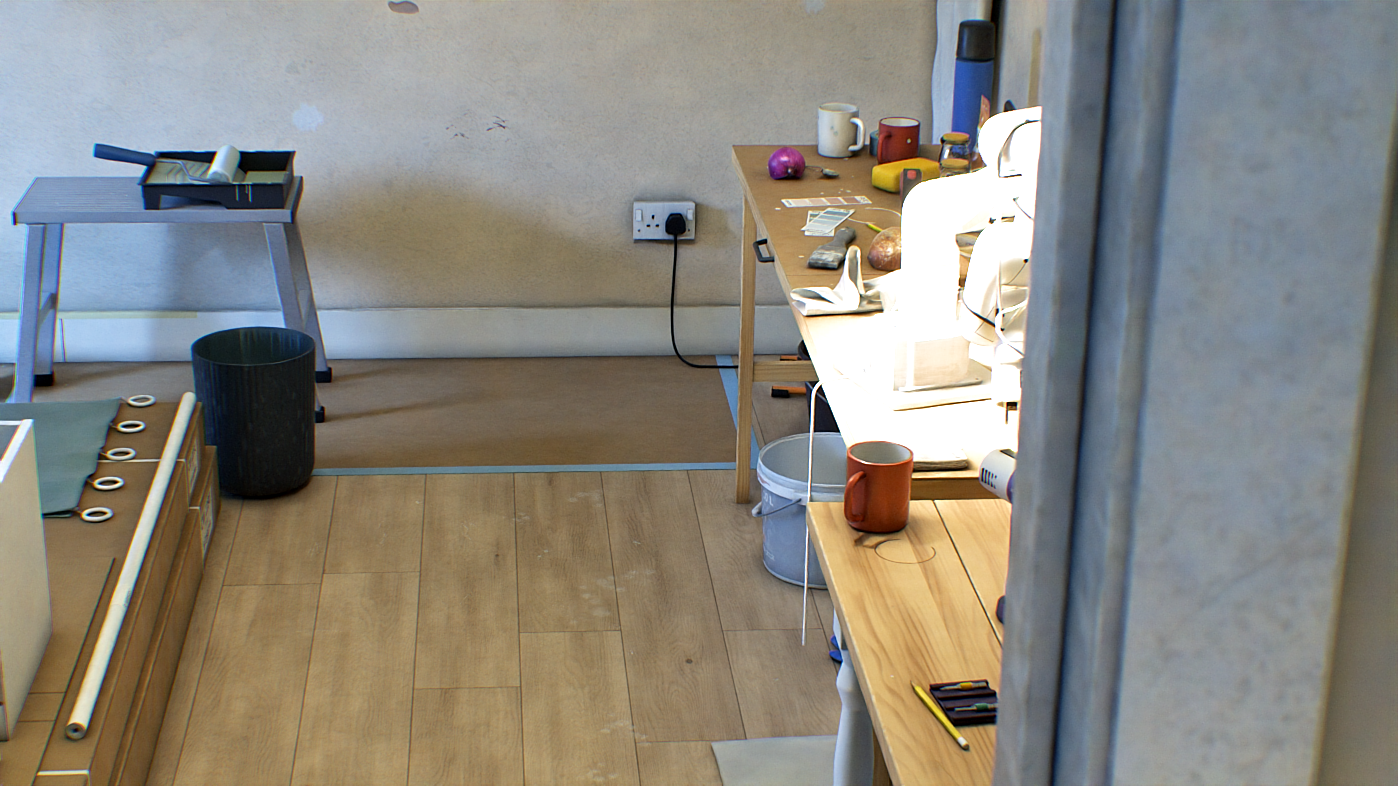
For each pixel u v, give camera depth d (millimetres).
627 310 5716
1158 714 627
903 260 3272
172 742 3876
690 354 5770
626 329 5733
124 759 3537
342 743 3882
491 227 5632
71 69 5415
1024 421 661
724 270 5719
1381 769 651
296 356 4938
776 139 5612
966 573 2752
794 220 4135
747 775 3788
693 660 4192
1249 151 572
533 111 5539
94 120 5462
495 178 5590
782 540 4484
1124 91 593
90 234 5557
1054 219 622
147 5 5377
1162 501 606
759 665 4178
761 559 4616
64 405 4636
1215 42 563
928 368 3266
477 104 5522
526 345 5727
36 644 3551
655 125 5576
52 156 5484
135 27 5393
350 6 5416
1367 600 631
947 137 4383
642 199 5638
